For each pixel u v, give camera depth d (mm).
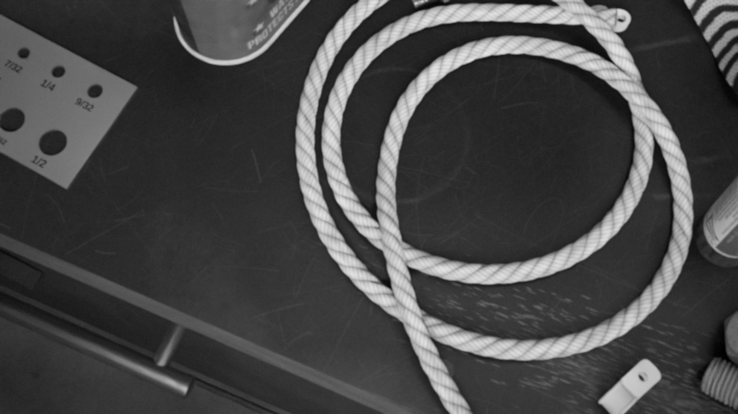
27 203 518
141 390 1355
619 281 501
